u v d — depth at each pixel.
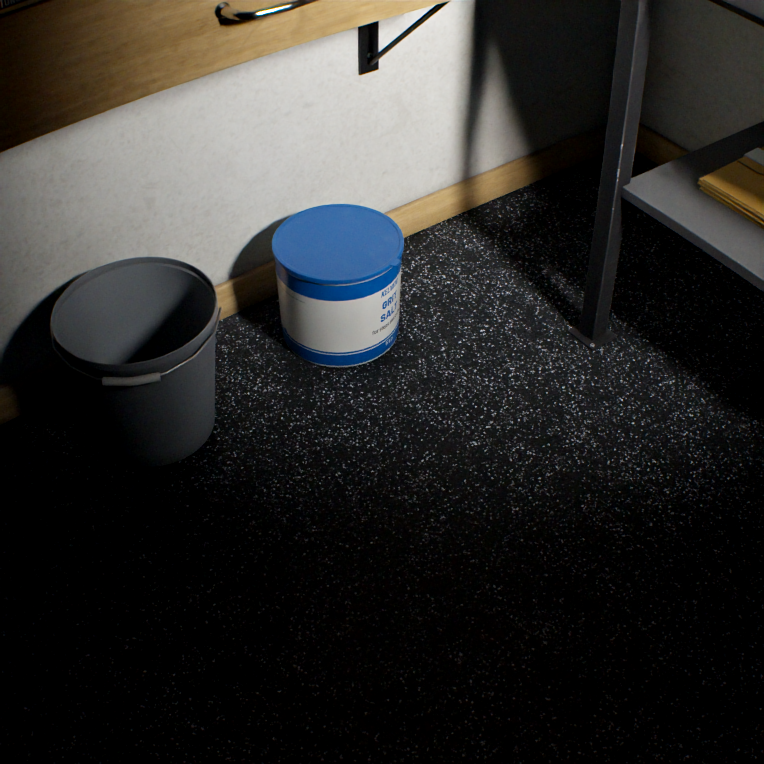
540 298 1.927
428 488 1.606
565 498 1.588
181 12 1.117
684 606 1.440
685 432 1.683
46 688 1.350
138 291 1.660
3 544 1.527
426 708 1.337
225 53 1.187
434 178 2.032
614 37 2.106
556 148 2.182
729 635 1.401
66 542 1.532
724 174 1.614
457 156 2.035
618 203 1.640
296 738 1.306
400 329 1.866
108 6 1.056
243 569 1.500
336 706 1.340
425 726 1.317
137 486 1.611
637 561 1.500
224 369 1.797
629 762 1.268
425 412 1.721
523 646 1.402
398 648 1.404
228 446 1.671
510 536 1.539
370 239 1.738
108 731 1.307
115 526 1.555
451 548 1.525
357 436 1.684
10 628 1.419
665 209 1.576
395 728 1.316
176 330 1.701
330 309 1.706
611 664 1.377
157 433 1.578
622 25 1.437
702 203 1.591
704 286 1.956
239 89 1.633
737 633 1.403
